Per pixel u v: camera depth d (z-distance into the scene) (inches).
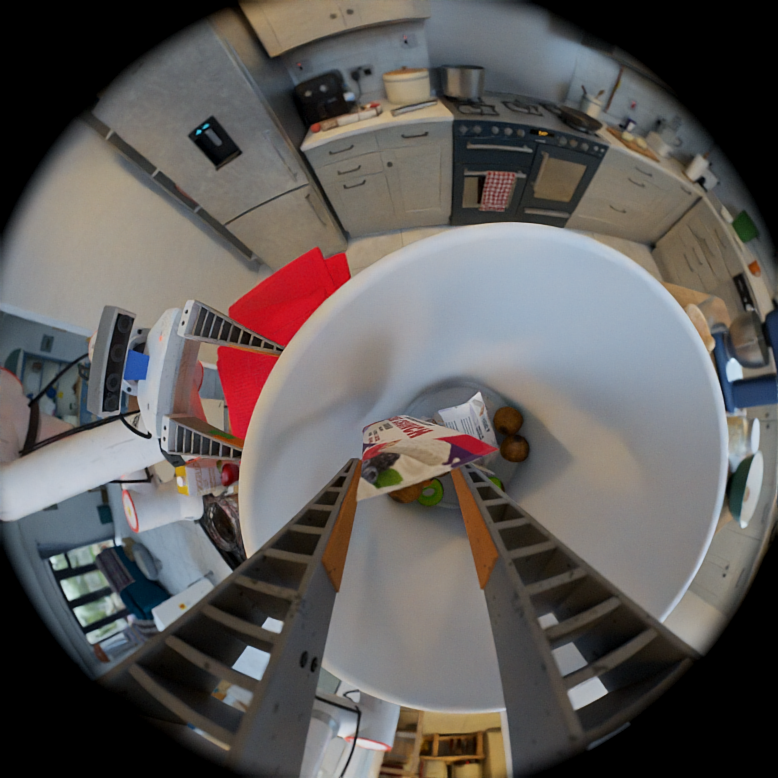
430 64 16.86
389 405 11.37
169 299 36.27
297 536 2.08
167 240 31.88
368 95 26.16
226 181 28.44
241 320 19.49
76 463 3.86
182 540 65.20
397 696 2.26
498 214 47.74
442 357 9.92
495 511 2.32
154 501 13.34
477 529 2.15
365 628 4.18
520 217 47.33
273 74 12.73
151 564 66.56
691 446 2.42
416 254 3.36
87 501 74.98
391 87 20.89
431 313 5.57
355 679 2.52
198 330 5.54
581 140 18.16
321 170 35.18
